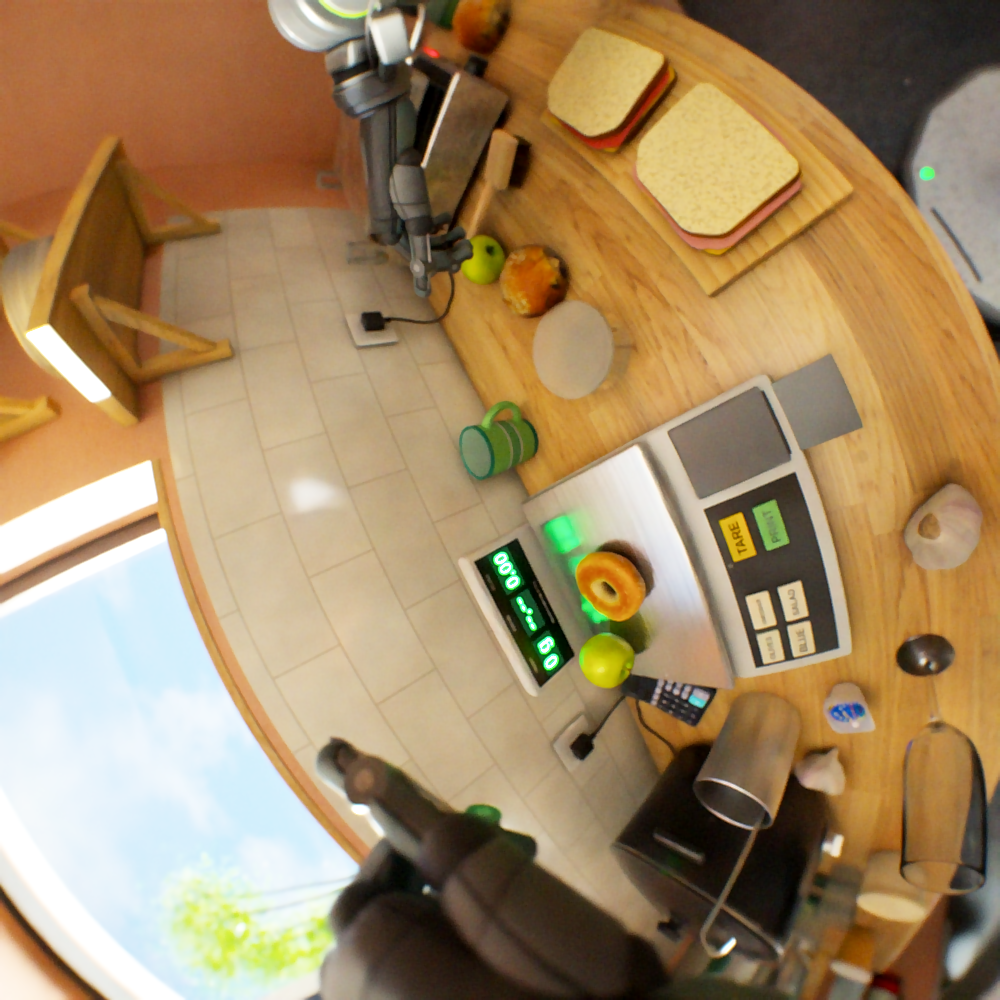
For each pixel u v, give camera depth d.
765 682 0.293
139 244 0.247
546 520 0.385
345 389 0.430
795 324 0.171
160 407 0.281
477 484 0.507
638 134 0.164
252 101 0.276
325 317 0.439
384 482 0.427
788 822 0.209
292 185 0.471
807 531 0.193
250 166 0.416
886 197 0.072
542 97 0.201
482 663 0.426
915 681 0.143
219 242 0.350
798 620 0.208
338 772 0.081
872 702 0.181
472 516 0.486
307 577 0.341
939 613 0.125
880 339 0.124
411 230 0.202
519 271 0.306
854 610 0.194
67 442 0.195
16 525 0.142
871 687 0.182
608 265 0.274
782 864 0.170
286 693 0.288
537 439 0.478
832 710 0.198
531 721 0.435
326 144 0.484
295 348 0.400
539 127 0.229
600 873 0.394
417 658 0.382
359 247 0.358
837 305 0.139
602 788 0.458
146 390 0.271
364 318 0.441
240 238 0.375
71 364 0.136
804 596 0.202
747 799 0.237
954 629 0.113
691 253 0.198
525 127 0.240
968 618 0.102
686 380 0.269
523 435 0.456
